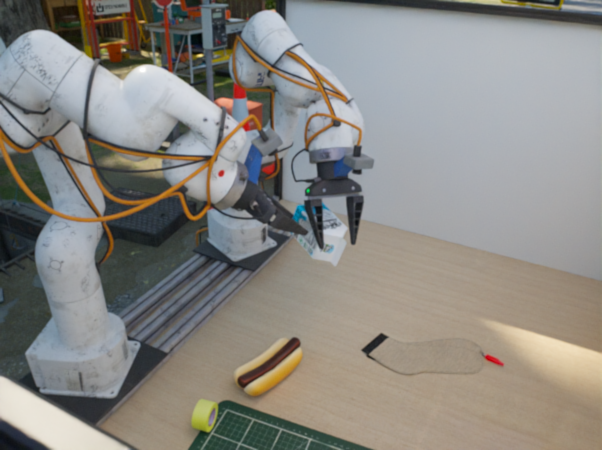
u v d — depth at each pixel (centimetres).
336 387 85.1
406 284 113.4
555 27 98.8
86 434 6.9
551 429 78.6
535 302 109.1
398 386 85.8
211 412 76.9
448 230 130.2
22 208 321.7
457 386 86.3
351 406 81.5
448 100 115.2
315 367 89.1
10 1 484.3
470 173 120.7
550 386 86.9
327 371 88.3
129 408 79.2
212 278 107.9
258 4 791.9
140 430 75.6
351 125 73.0
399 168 128.6
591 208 111.4
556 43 100.0
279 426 77.2
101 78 56.9
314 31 122.3
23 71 53.5
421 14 109.4
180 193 63.3
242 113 297.2
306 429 76.9
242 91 292.1
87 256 69.1
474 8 102.7
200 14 618.9
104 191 58.7
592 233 113.7
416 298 108.8
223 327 97.7
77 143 72.4
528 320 103.3
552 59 101.7
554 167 111.1
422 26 110.4
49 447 6.7
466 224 127.2
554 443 76.3
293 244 127.2
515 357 93.3
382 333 97.6
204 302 99.7
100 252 277.6
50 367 73.7
